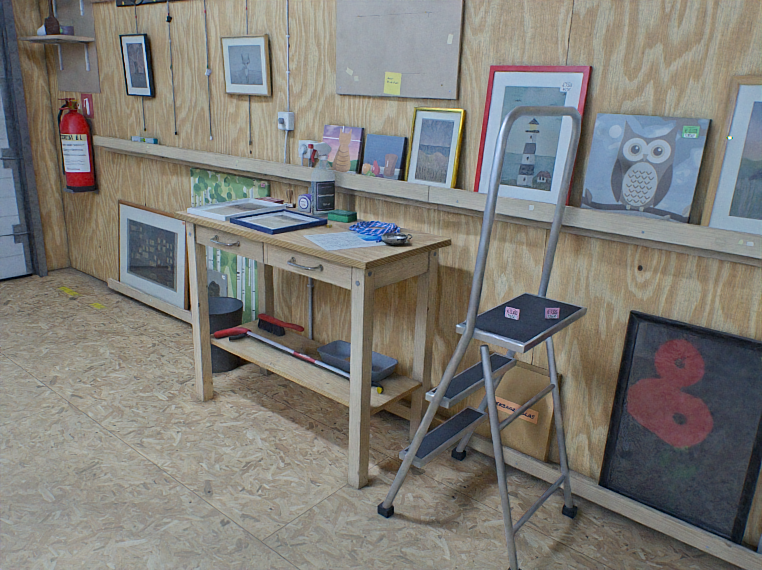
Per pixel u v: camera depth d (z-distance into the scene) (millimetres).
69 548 1740
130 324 3354
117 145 3407
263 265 2663
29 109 3912
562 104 1831
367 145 2336
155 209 3438
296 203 2696
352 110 2381
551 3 1809
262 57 2598
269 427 2394
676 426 1805
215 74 2868
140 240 3582
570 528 1896
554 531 1881
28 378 2712
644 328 1822
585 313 1792
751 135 1539
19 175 3944
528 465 2097
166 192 3344
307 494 2009
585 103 1791
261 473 2109
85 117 3745
